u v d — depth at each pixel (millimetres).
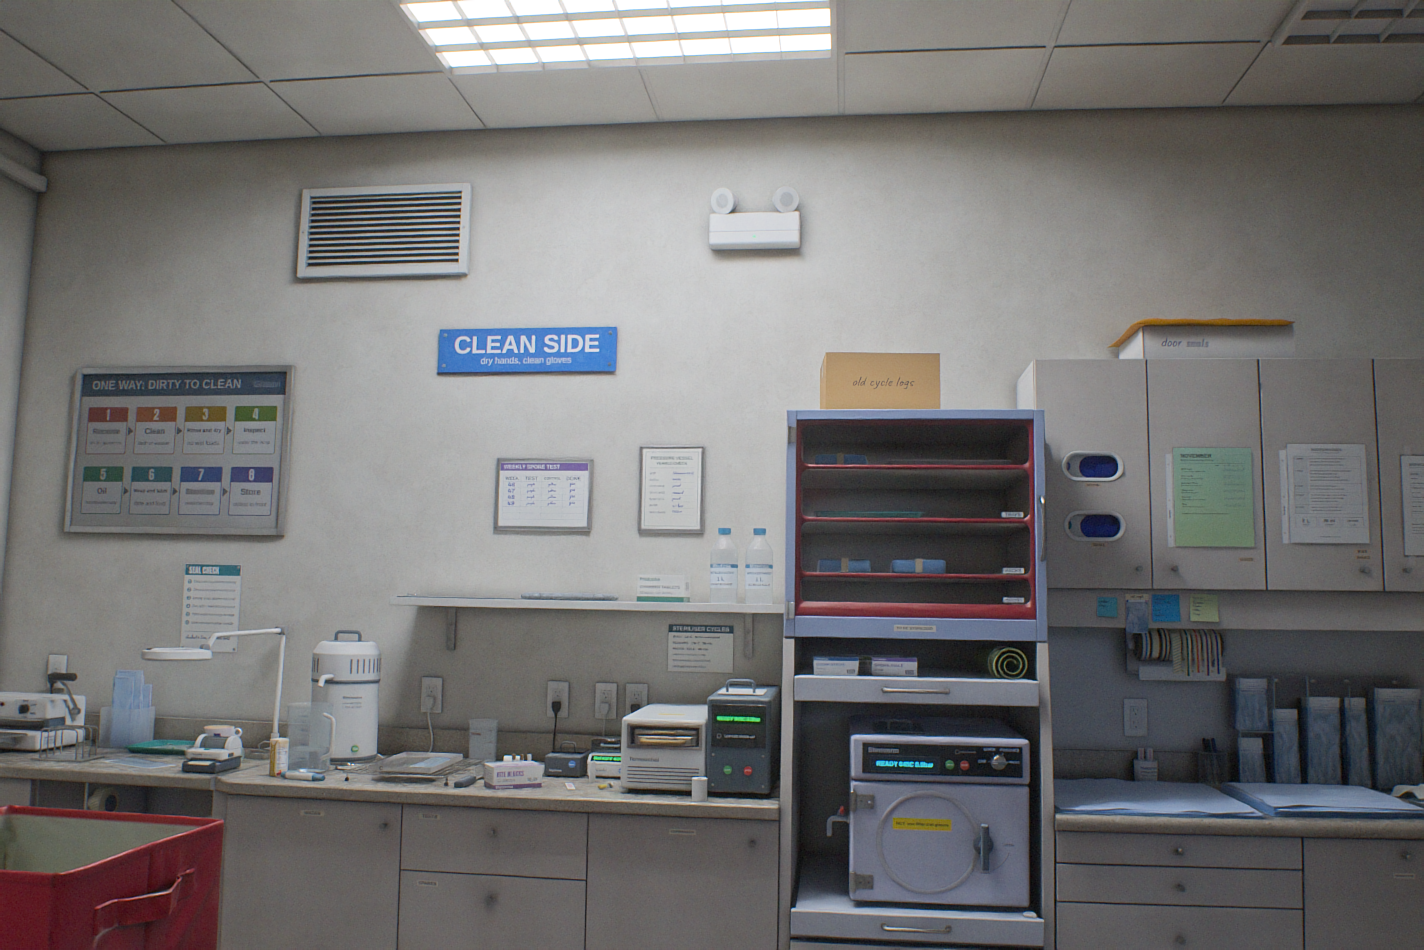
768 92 3555
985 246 3621
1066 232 3593
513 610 3679
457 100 3645
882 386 3185
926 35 3170
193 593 3824
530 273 3804
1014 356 3569
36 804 3219
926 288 3629
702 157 3774
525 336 3766
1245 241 3519
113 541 3886
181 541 3853
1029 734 3030
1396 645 3327
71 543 3906
